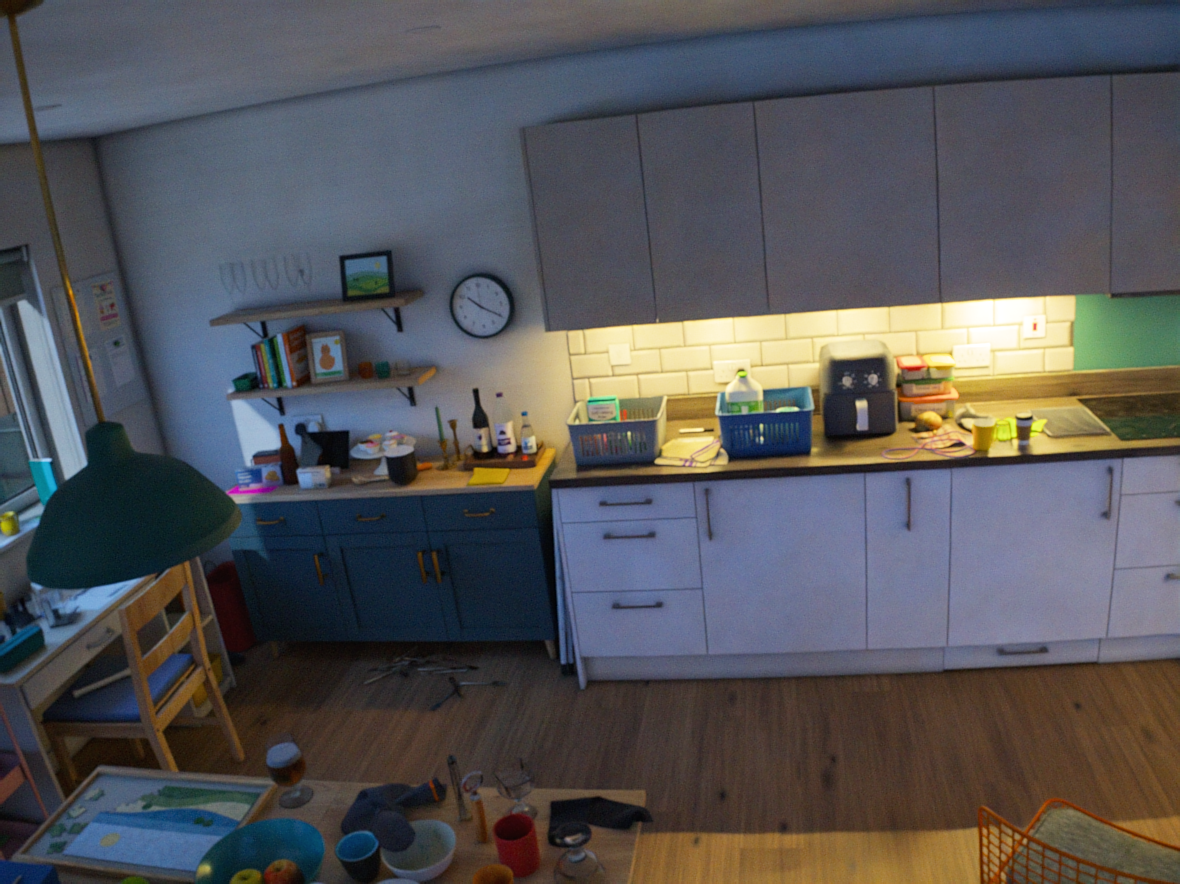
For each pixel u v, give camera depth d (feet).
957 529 10.671
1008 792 9.267
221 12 5.394
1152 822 8.465
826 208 10.394
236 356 13.583
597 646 11.939
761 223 10.566
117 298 13.284
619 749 10.887
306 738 11.731
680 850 9.164
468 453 13.472
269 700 12.690
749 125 10.229
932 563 10.857
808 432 10.910
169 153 12.701
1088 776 9.275
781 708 11.272
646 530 11.291
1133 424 10.593
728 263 10.776
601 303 11.168
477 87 11.777
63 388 12.171
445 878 5.820
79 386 12.406
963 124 9.851
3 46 5.012
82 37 5.291
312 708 12.401
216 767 11.265
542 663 12.933
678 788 10.091
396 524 12.500
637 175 10.606
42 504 12.034
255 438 13.987
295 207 12.684
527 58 11.391
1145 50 10.335
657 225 10.759
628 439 11.282
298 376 12.926
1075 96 9.548
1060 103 9.600
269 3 5.385
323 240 12.781
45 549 4.308
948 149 9.966
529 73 11.621
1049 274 10.221
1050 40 10.500
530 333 12.763
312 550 12.888
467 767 10.859
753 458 11.077
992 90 9.681
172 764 9.908
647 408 12.112
